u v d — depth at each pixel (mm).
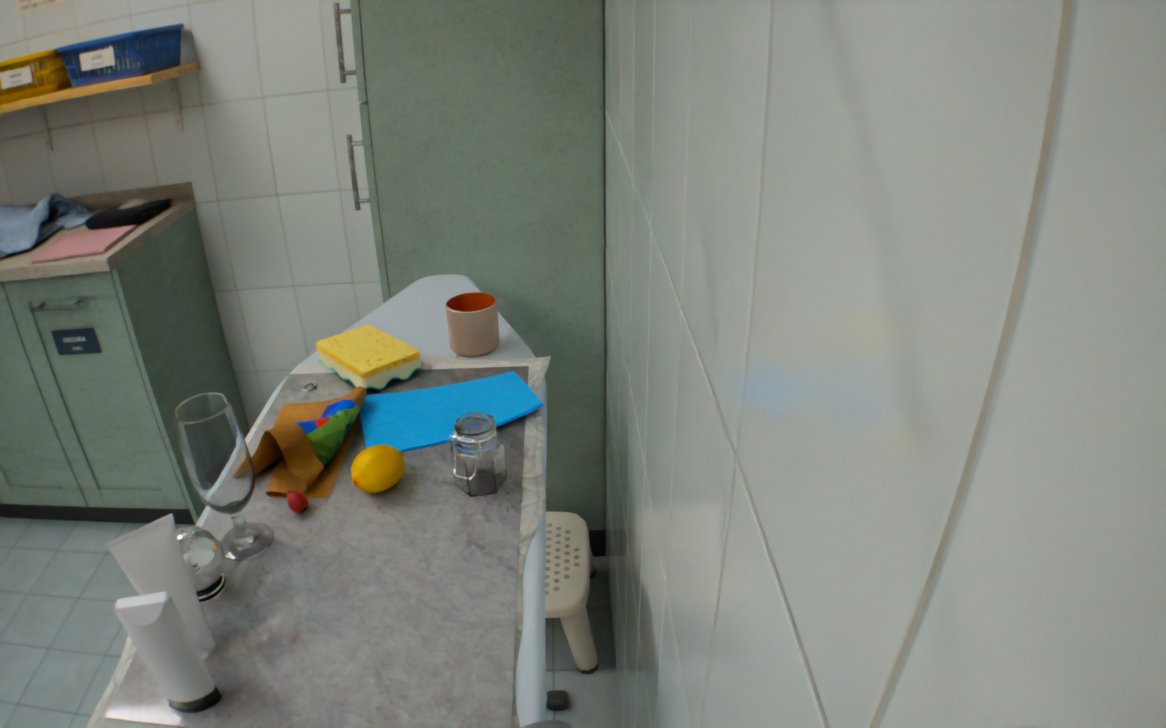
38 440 1863
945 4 149
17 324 1668
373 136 1430
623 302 1139
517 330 1670
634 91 852
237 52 1841
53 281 1621
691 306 524
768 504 331
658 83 641
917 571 181
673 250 600
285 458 823
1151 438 97
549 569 1677
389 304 1325
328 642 639
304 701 578
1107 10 96
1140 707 94
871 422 212
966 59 144
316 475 844
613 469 1552
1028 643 129
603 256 1595
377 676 608
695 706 543
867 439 215
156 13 1753
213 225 2087
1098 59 101
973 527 153
